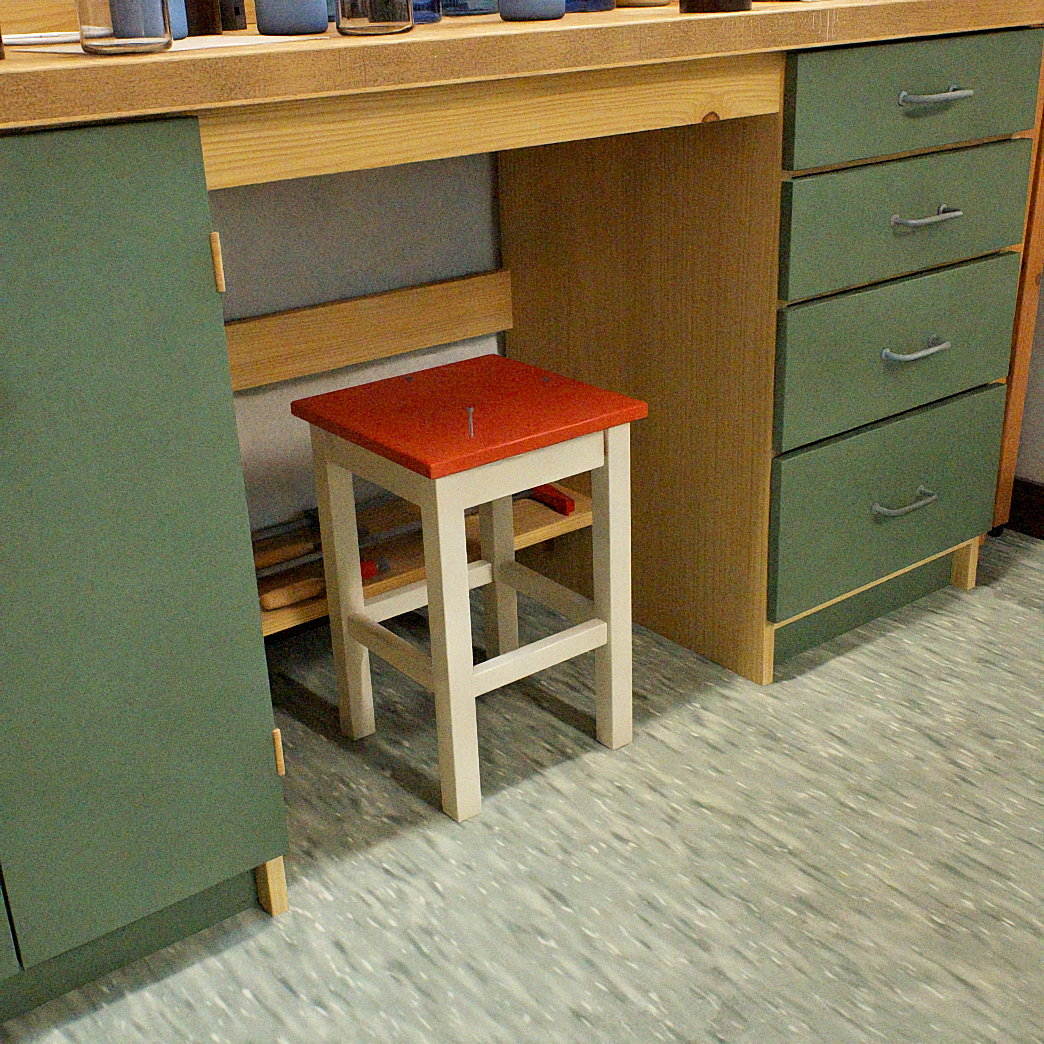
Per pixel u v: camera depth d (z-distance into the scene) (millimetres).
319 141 1207
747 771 1642
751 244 1634
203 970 1352
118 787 1241
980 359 1887
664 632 1970
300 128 1193
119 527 1168
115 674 1206
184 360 1161
